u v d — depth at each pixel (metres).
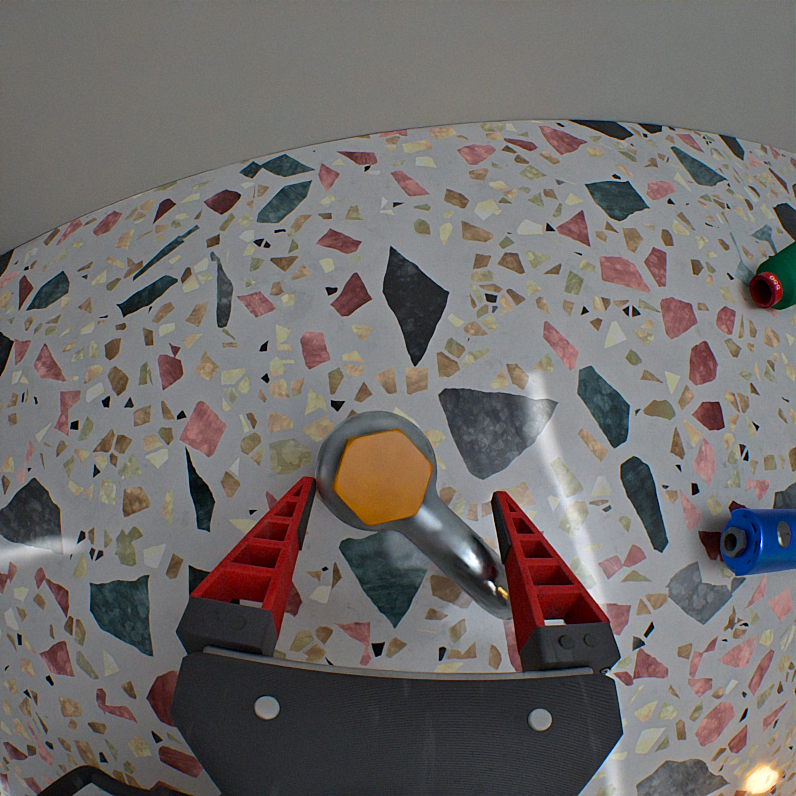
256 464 0.254
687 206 0.301
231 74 0.250
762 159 0.329
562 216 0.299
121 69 0.213
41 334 0.296
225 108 0.278
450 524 0.152
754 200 0.306
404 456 0.142
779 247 0.287
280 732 0.071
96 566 0.238
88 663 0.217
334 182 0.319
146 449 0.261
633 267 0.283
